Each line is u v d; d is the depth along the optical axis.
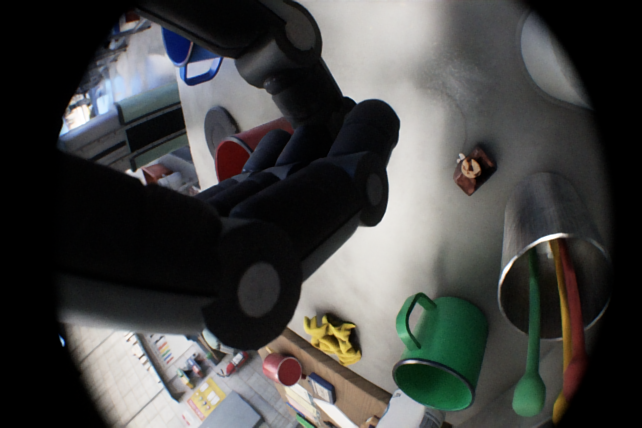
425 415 0.282
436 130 0.173
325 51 0.190
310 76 0.066
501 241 0.179
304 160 0.071
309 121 0.075
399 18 0.143
